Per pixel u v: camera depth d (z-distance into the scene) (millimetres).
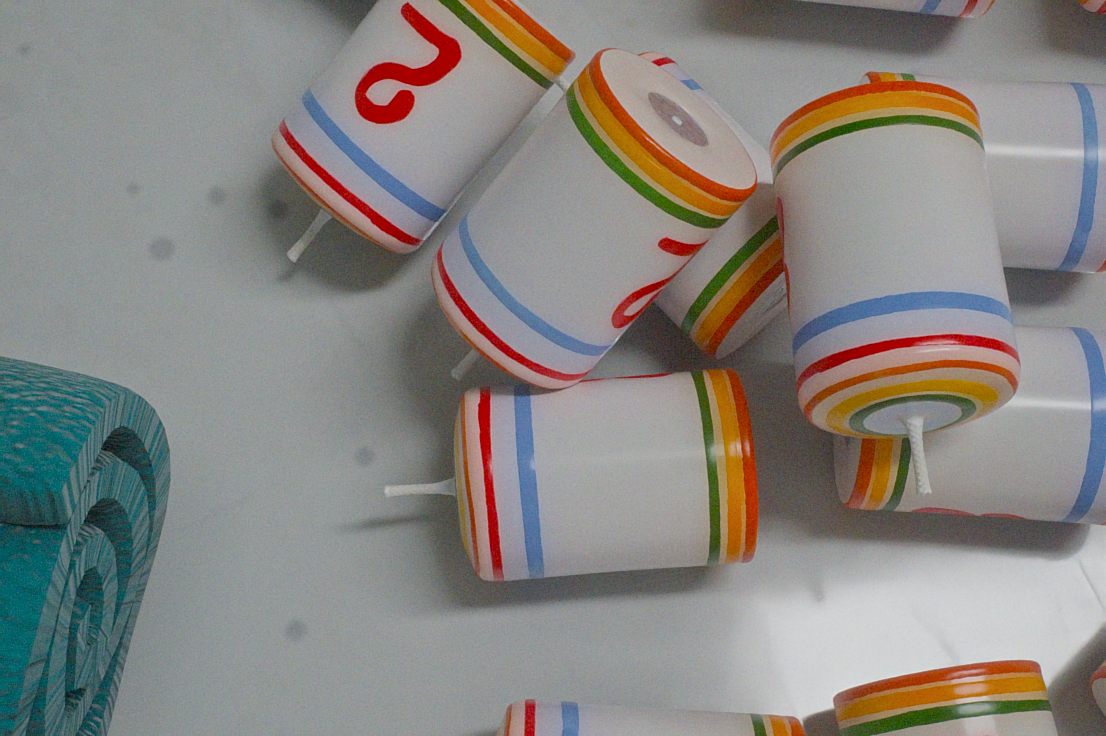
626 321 346
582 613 375
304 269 398
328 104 366
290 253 387
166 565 378
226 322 395
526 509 344
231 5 418
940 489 353
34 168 406
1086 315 395
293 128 371
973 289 315
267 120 409
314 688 370
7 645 297
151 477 354
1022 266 381
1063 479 350
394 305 396
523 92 368
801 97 411
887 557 379
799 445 386
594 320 340
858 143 326
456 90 361
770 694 370
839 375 314
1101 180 364
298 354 392
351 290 397
